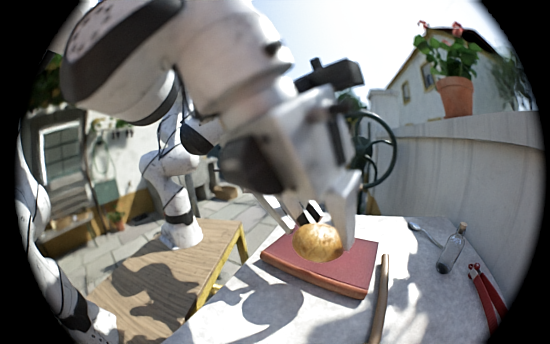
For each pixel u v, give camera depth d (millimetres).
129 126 1683
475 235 136
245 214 2322
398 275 175
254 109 92
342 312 142
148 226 1783
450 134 258
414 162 589
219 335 111
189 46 62
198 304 278
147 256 388
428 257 181
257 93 88
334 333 112
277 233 363
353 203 126
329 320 134
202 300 301
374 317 112
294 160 82
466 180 206
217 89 78
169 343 74
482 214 126
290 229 193
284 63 83
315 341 106
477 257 95
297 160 82
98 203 1254
